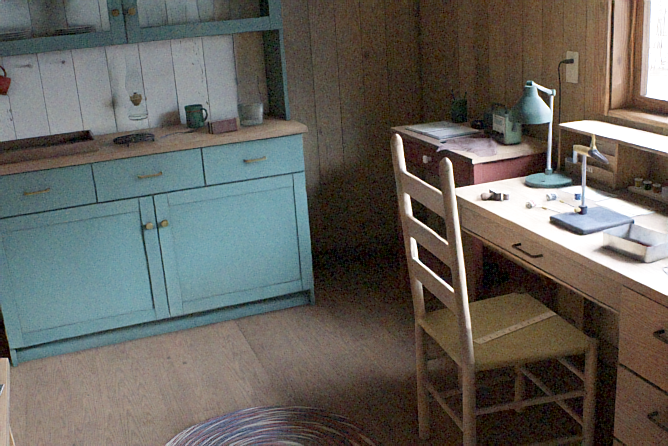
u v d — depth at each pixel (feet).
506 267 11.230
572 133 9.141
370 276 13.193
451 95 12.571
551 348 7.231
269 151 11.241
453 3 12.010
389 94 13.362
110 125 11.808
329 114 13.086
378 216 13.909
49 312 10.787
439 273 11.191
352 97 13.145
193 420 9.230
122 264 10.964
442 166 6.415
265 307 12.051
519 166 9.912
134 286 11.107
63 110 11.518
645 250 6.298
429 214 14.093
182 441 8.781
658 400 5.989
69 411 9.607
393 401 9.334
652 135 8.203
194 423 9.165
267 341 11.111
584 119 9.497
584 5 9.133
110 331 11.304
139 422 9.261
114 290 11.023
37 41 10.255
